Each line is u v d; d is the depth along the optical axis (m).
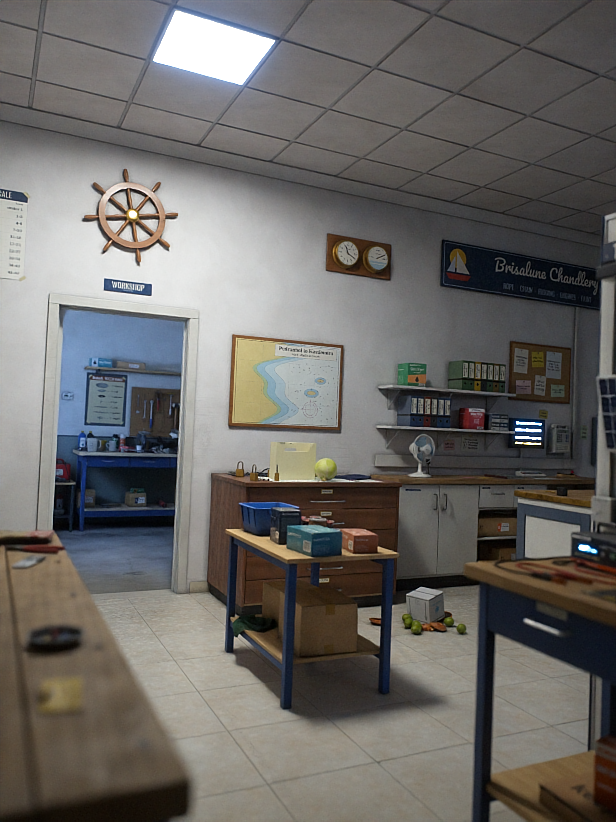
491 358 6.369
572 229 6.703
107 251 4.863
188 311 5.101
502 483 5.807
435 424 5.800
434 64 3.818
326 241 5.629
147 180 4.993
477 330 6.301
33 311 4.645
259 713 3.005
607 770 1.912
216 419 5.200
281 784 2.416
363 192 5.759
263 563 4.520
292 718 2.967
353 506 4.821
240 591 4.468
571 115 4.355
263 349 5.350
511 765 2.624
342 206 5.698
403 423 5.775
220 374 5.218
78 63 3.963
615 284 2.370
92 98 4.389
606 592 1.825
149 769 0.827
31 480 4.626
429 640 4.162
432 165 5.261
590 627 1.765
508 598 2.044
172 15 3.444
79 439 8.049
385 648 3.289
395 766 2.581
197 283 5.148
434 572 5.513
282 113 4.492
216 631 4.168
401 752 2.693
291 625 3.075
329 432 5.620
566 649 1.833
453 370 6.042
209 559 5.111
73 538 7.192
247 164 5.290
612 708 2.366
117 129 4.811
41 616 1.443
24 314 4.620
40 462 4.641
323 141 4.904
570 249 6.824
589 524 3.911
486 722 2.126
